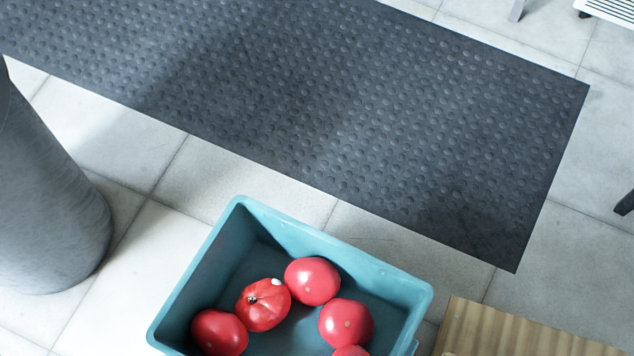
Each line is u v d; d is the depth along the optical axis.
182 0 1.594
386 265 0.935
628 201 1.384
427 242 1.402
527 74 1.554
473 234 1.409
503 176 1.460
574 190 1.458
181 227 1.393
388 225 1.413
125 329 1.313
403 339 0.901
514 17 1.594
